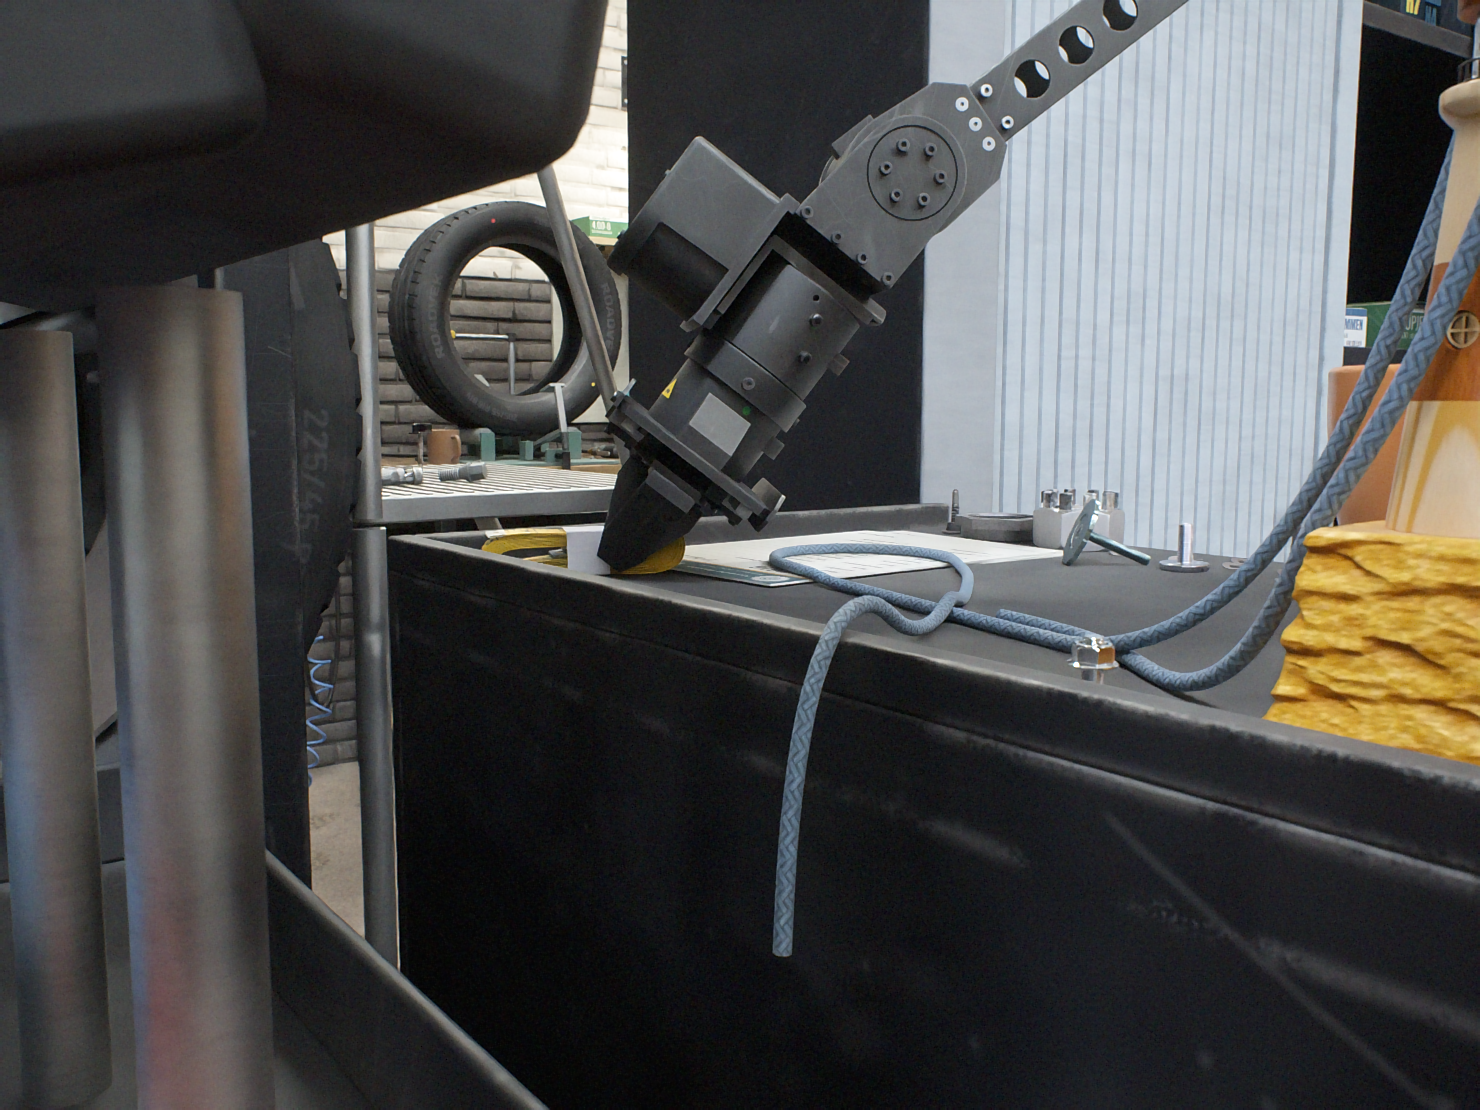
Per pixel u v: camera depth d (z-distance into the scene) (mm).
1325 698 296
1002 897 341
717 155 590
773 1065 429
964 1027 355
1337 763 264
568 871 536
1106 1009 316
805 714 369
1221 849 287
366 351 1190
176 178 171
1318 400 1309
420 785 660
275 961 476
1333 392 549
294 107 166
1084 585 607
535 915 564
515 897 579
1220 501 1226
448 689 623
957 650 447
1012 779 335
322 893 2834
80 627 396
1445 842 247
